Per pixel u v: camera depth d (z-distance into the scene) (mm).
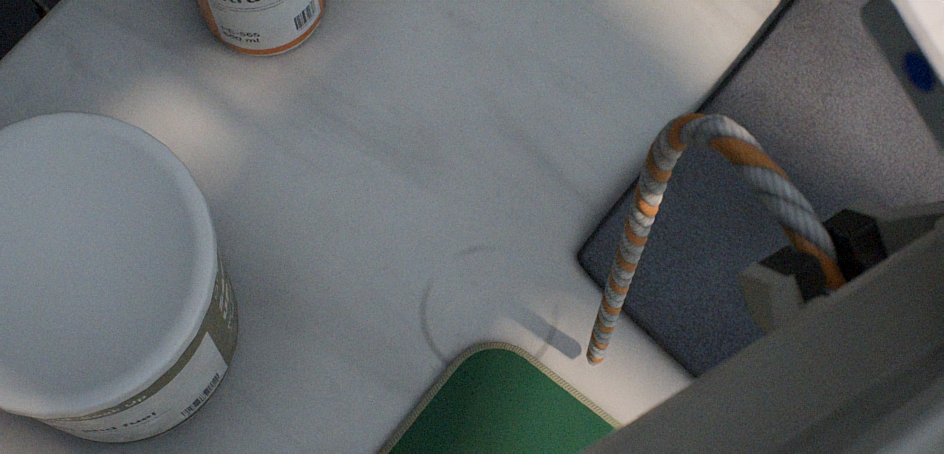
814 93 792
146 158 653
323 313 769
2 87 805
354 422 752
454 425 748
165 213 646
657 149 445
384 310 769
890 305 313
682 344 755
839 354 304
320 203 786
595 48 813
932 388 262
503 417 749
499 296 771
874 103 789
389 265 776
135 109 802
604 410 754
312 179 790
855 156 782
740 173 386
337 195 787
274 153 794
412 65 810
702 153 784
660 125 800
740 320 753
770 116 790
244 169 792
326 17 818
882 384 292
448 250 779
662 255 763
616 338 765
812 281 364
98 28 816
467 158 794
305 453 747
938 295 309
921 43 254
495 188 789
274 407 754
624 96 805
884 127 786
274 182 790
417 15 818
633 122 800
